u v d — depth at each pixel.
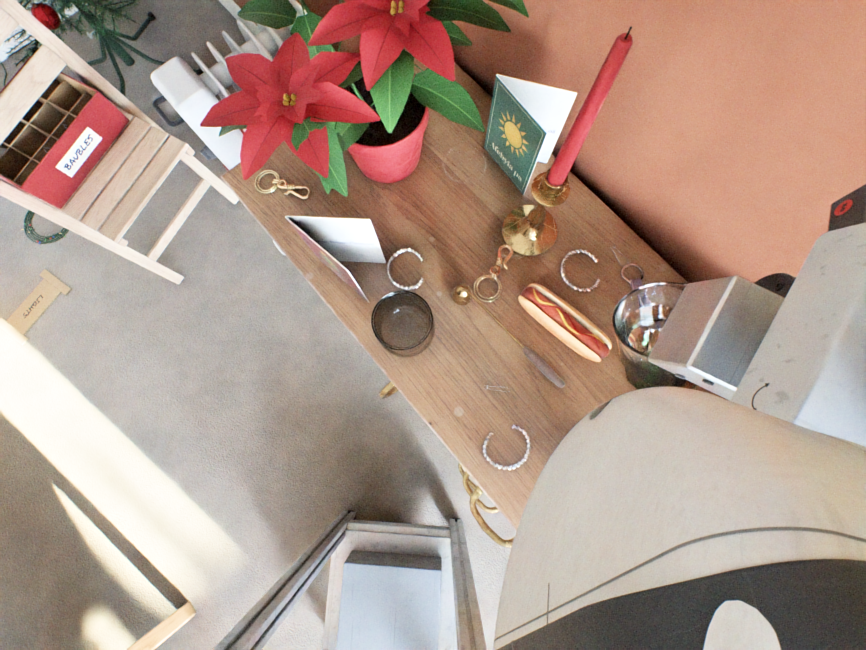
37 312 1.497
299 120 0.365
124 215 1.065
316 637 1.257
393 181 0.655
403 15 0.363
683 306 0.267
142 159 1.095
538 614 0.089
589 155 0.620
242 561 1.308
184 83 0.917
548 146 0.617
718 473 0.059
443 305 0.617
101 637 1.283
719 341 0.232
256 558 1.308
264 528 1.324
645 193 0.582
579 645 0.062
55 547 1.341
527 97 0.540
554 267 0.621
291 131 0.373
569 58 0.529
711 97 0.421
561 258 0.624
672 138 0.489
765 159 0.420
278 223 0.655
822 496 0.053
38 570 1.330
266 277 1.490
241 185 0.671
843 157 0.366
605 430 0.091
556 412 0.580
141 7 1.751
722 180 0.474
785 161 0.406
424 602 1.037
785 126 0.386
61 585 1.318
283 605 0.707
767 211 0.456
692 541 0.056
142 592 1.303
